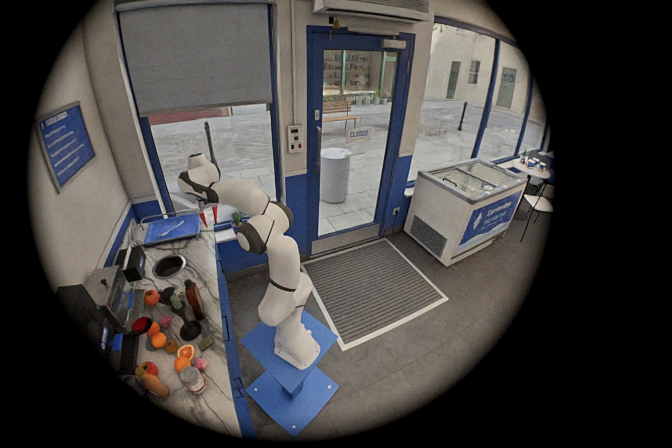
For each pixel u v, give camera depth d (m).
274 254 0.737
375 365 1.482
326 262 2.393
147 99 1.411
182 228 1.528
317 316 1.864
